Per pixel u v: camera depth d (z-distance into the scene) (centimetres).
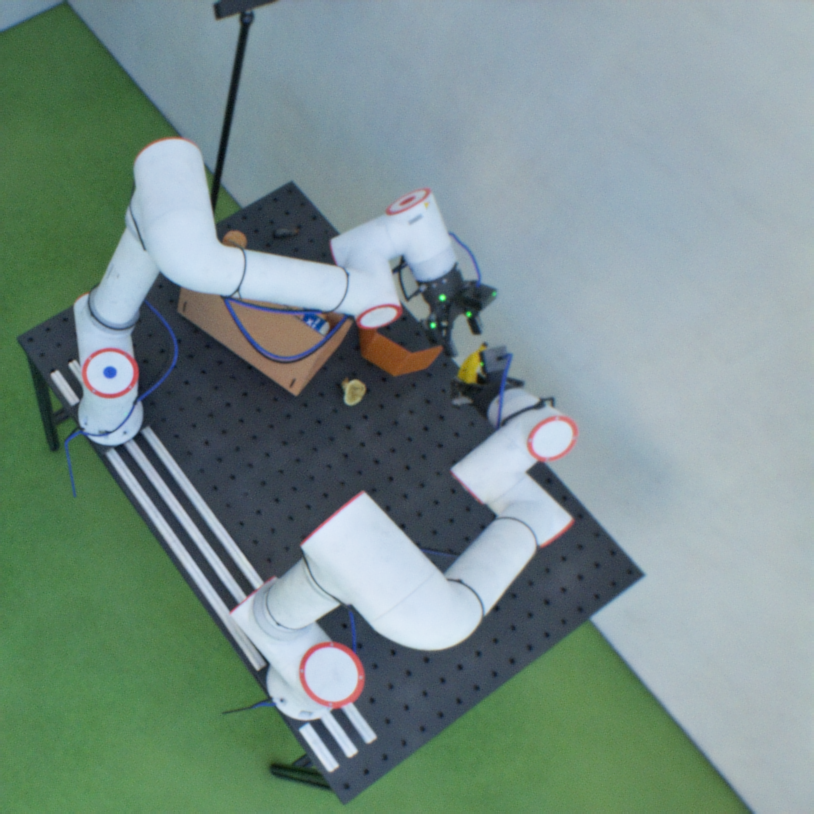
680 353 157.6
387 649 157.6
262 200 193.1
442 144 182.3
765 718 191.3
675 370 160.7
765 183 127.3
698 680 204.8
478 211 183.7
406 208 127.8
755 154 126.3
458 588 100.3
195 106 269.2
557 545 164.6
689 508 176.8
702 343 152.2
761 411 149.2
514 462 121.3
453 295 135.0
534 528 115.0
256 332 165.3
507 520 115.6
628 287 159.8
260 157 251.3
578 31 140.5
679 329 154.9
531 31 148.2
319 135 219.5
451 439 172.4
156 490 168.6
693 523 178.1
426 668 156.4
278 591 124.0
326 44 197.7
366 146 205.2
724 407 155.5
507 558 108.0
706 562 180.9
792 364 139.3
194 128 277.9
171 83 274.9
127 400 153.5
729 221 135.4
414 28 171.4
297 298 125.5
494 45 156.6
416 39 172.5
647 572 199.6
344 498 168.0
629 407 176.1
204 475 169.7
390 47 180.2
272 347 165.6
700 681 204.3
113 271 139.6
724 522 170.5
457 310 139.2
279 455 171.2
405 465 170.4
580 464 199.6
